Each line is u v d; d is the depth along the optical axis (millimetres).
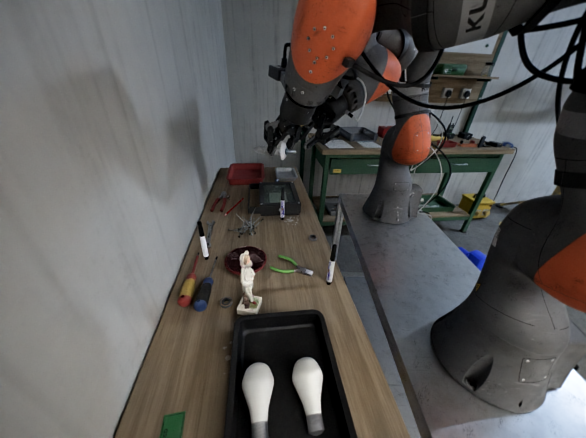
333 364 447
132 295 457
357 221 1169
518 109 2566
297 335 534
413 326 680
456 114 2508
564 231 363
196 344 512
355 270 1991
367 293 1459
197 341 518
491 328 498
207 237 836
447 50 2154
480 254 1880
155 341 515
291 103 490
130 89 478
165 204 630
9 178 242
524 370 481
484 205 2708
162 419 400
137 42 514
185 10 880
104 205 386
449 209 2467
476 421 494
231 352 500
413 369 579
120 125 439
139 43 522
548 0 284
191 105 911
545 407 519
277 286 661
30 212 262
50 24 297
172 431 387
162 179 617
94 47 376
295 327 549
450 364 571
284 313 540
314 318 549
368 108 2364
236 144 2383
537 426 490
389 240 1040
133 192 475
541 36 2227
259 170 1445
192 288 616
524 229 431
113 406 389
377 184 1165
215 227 903
